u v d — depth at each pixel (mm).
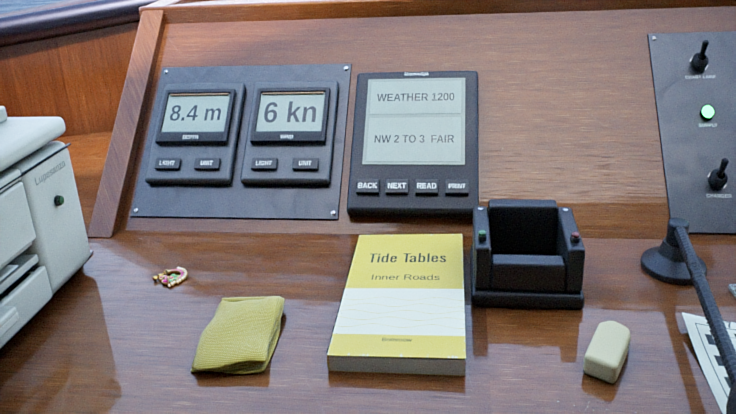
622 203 622
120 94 975
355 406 426
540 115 670
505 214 556
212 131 696
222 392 445
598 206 624
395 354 451
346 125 695
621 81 673
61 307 553
